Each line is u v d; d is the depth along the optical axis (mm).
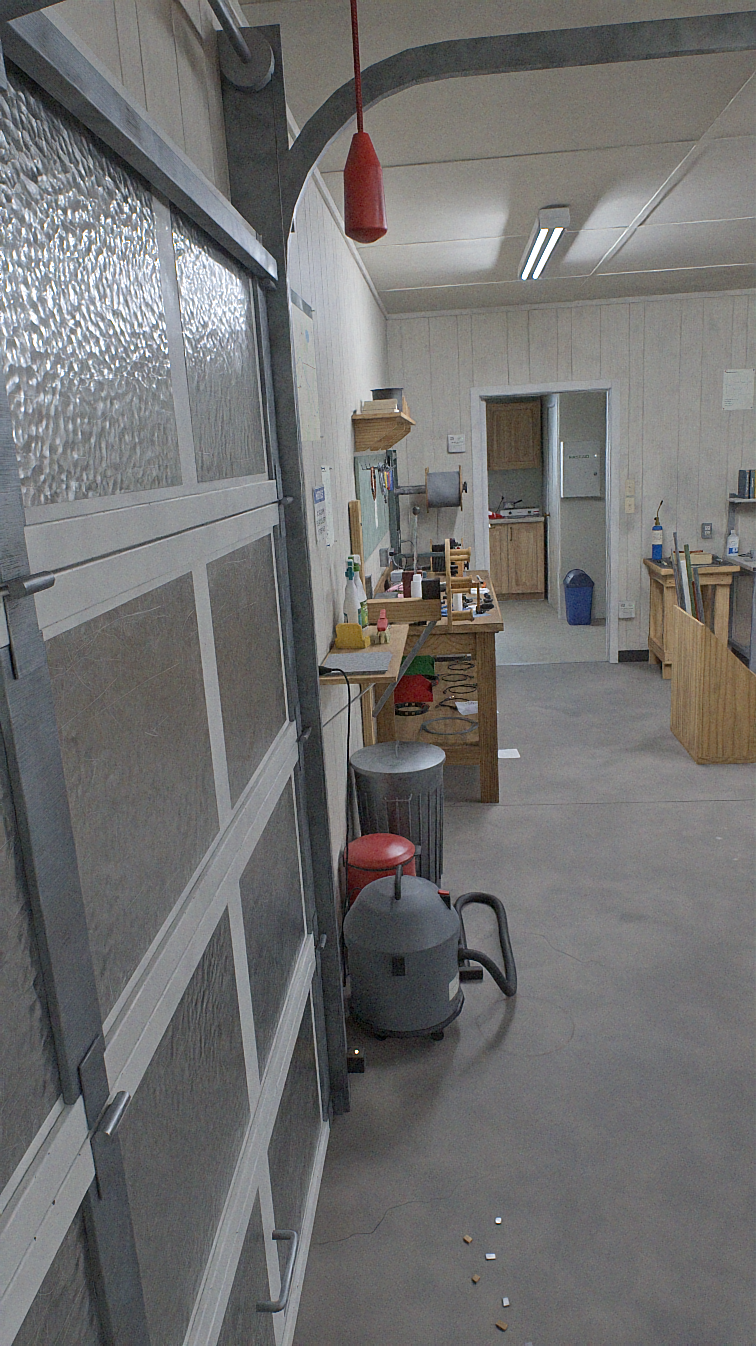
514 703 6000
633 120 2768
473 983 2904
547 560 9720
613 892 3432
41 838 790
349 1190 2116
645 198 3690
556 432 8361
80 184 950
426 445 6644
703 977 2863
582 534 8494
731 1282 1830
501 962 3012
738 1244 1915
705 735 4659
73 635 894
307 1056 2077
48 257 867
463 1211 2039
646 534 6677
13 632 745
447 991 2586
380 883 2643
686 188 3574
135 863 1040
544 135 2859
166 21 1453
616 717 5573
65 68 823
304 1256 1900
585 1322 1765
